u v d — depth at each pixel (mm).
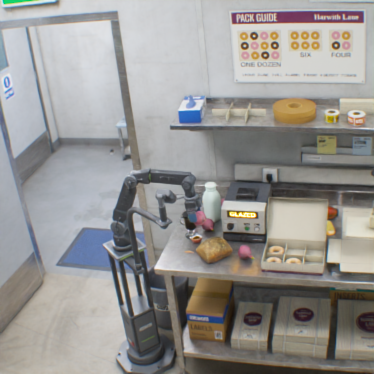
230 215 2991
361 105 2889
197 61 3159
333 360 3045
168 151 3498
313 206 2897
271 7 2896
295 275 2753
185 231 3216
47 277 4439
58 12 3226
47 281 4391
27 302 4170
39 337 3807
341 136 3147
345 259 2743
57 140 6719
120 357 3513
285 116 2871
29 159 6130
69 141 6730
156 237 3857
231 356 3176
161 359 3466
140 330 3324
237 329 3256
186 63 3182
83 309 4047
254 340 3162
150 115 3408
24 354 3661
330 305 3234
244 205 2990
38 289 4306
